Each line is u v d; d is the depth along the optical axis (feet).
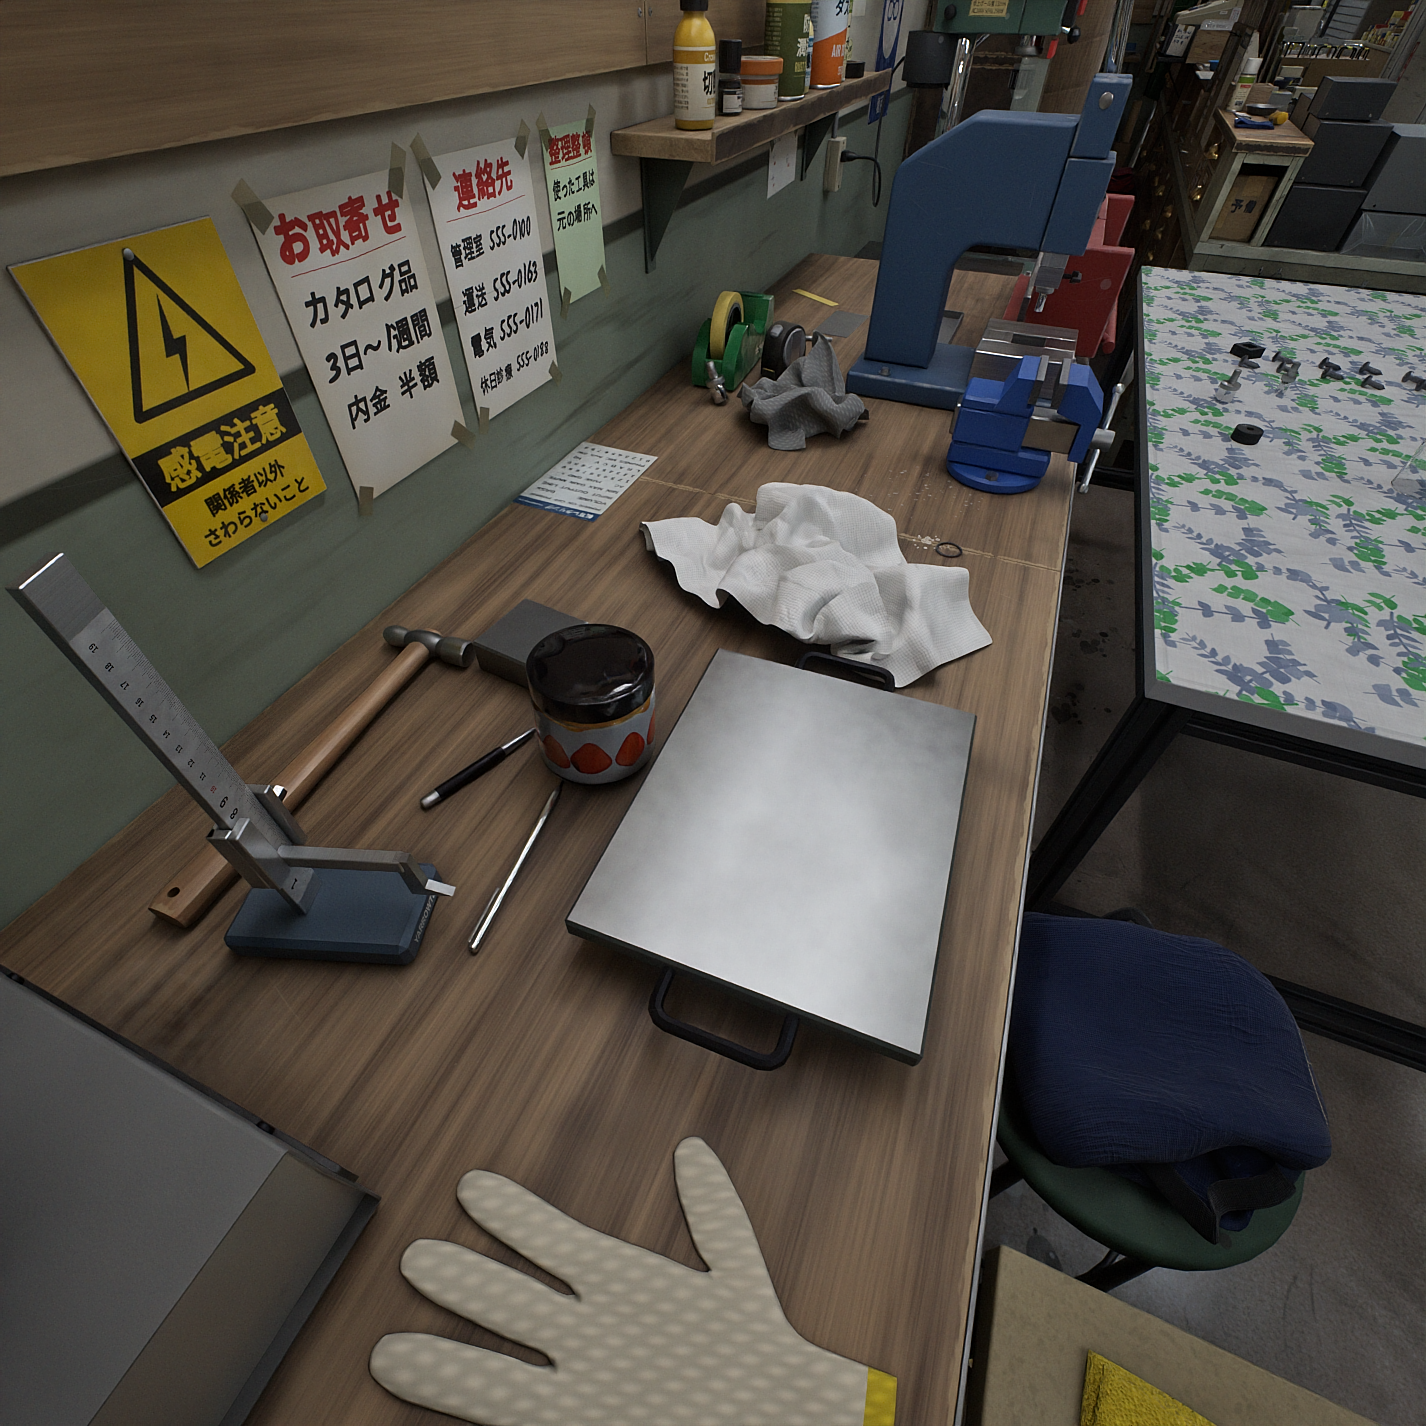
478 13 1.727
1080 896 4.571
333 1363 0.965
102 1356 0.706
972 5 4.430
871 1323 0.997
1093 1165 1.862
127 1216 0.786
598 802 1.623
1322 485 3.379
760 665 1.742
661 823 1.415
